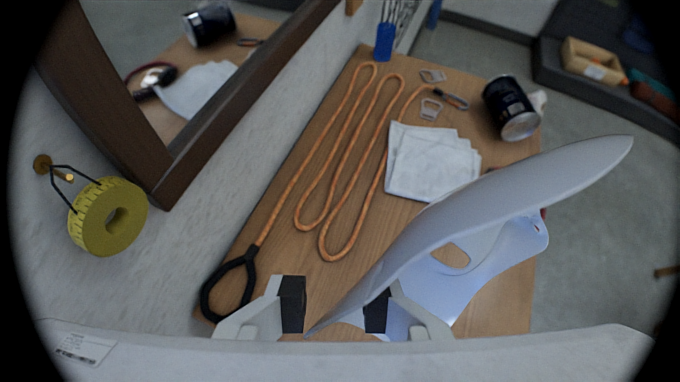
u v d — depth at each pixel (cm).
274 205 52.0
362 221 50.5
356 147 59.7
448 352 7.4
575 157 8.0
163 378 6.3
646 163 170.8
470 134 63.3
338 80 70.0
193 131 29.0
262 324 10.3
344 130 60.9
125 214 22.2
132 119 20.8
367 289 9.4
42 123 16.1
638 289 126.8
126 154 21.3
